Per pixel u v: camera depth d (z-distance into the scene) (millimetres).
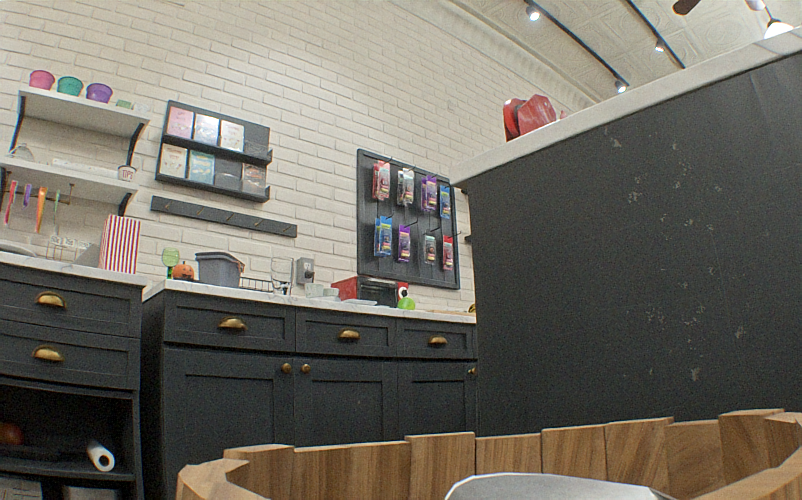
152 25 2025
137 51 1959
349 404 1776
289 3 2605
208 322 1507
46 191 1471
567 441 379
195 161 2044
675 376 465
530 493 271
